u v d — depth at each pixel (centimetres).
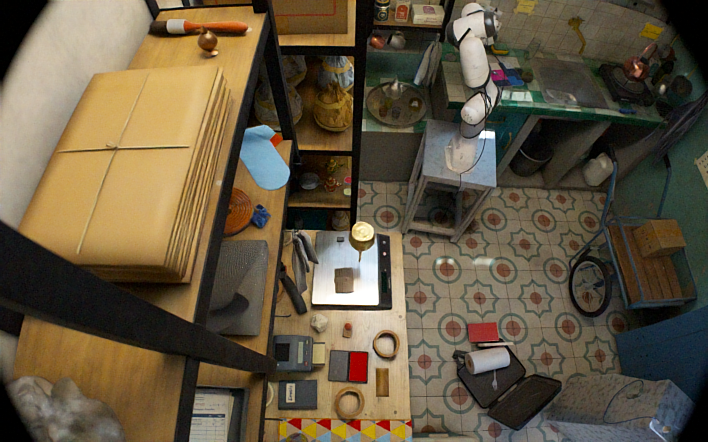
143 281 33.1
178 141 35.0
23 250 13.1
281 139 85.8
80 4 37.1
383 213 244.5
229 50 50.9
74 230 30.1
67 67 37.3
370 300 127.6
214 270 37.2
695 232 174.3
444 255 231.1
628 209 233.6
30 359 29.9
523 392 184.9
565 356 202.3
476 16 128.2
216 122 40.8
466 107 142.9
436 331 208.4
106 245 29.5
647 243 179.0
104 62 44.4
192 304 33.4
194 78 39.4
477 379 194.6
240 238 73.8
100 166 33.5
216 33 53.0
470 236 238.2
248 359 49.5
